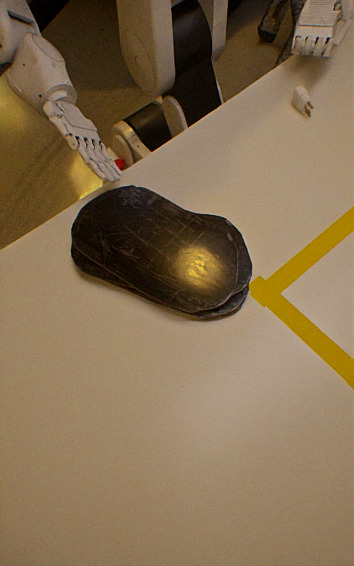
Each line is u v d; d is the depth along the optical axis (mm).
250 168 823
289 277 703
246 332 663
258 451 581
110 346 669
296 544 531
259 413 604
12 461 600
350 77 917
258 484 562
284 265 715
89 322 691
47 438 610
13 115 2082
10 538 558
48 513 566
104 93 2114
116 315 694
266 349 647
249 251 733
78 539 550
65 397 636
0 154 1964
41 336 686
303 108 863
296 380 622
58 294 721
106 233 740
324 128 856
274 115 884
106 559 538
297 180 799
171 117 1058
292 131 859
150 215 754
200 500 559
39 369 660
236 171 822
